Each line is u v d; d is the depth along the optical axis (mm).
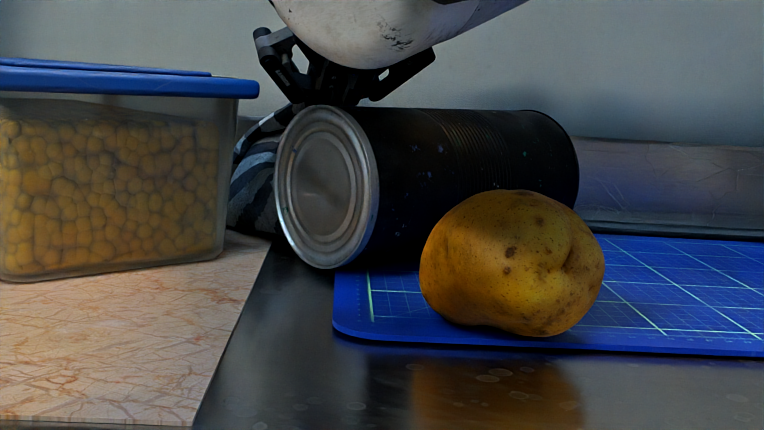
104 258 467
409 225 495
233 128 536
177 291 449
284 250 576
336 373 347
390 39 262
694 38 798
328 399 319
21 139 431
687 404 338
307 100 584
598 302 472
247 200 599
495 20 784
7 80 406
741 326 442
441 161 506
